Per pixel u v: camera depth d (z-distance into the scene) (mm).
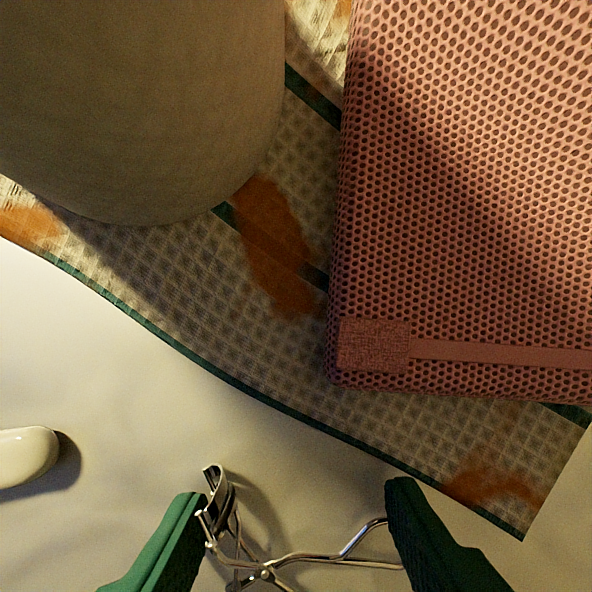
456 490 151
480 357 126
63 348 141
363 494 151
